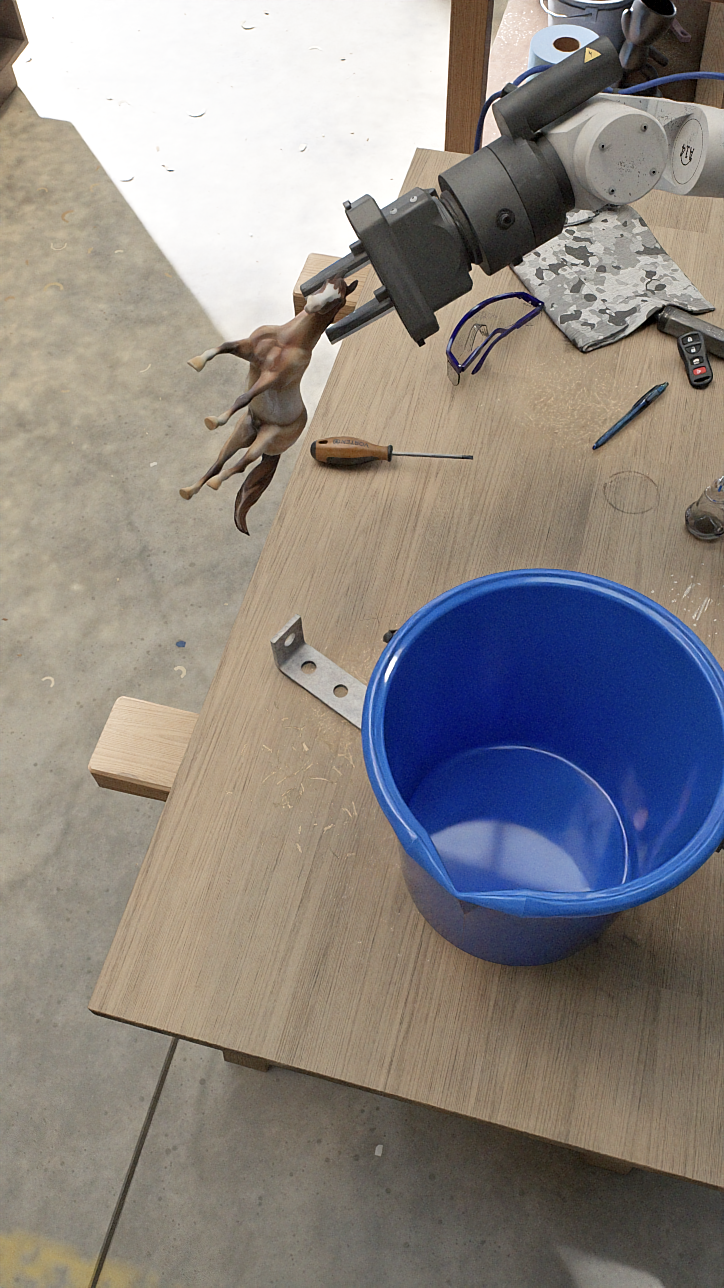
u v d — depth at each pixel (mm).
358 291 1399
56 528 2059
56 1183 1468
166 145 2683
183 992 909
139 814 1748
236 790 1005
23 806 1760
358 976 912
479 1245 1418
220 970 918
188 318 2354
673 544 1141
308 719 1042
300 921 938
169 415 2205
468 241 818
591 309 1314
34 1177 1472
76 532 2053
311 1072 876
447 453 1214
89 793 1769
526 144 789
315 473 1204
